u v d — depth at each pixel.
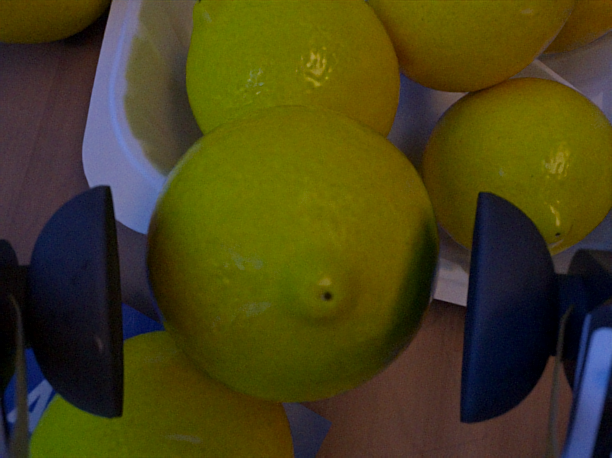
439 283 0.157
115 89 0.130
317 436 0.164
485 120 0.146
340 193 0.076
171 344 0.111
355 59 0.120
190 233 0.078
